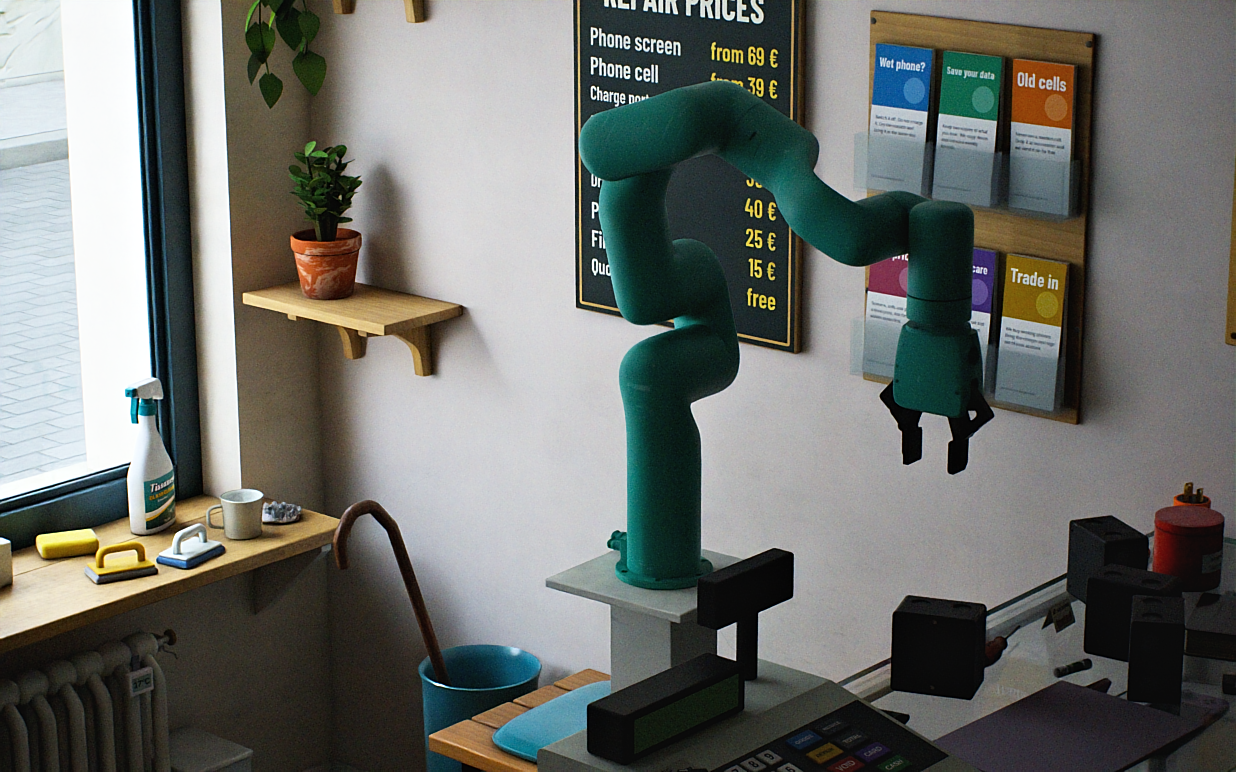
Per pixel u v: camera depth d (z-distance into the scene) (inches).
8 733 170.85
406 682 193.15
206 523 184.88
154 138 183.29
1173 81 141.29
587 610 179.16
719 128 123.46
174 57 182.49
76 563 176.89
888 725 102.83
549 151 172.75
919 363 120.97
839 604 164.31
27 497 180.44
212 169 183.50
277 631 193.82
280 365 189.43
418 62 179.11
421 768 194.03
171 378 187.54
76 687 180.34
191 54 182.48
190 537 181.99
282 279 188.12
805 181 120.37
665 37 163.28
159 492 182.28
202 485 191.37
